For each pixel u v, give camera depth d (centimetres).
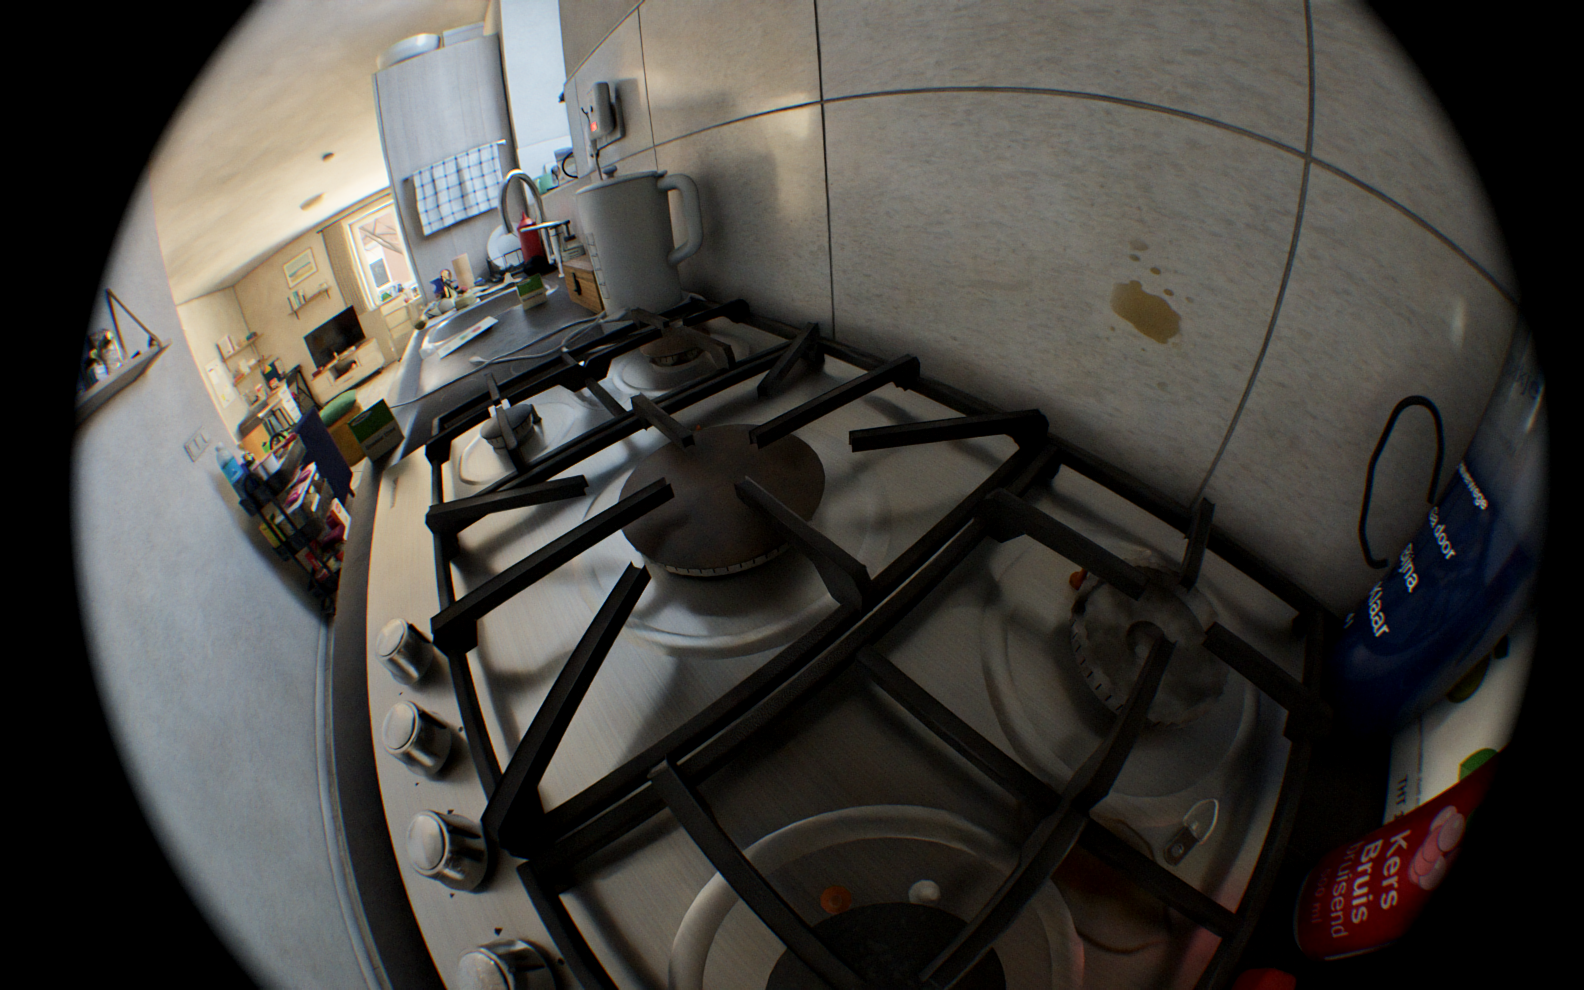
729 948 10.6
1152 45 11.7
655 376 44.7
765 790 15.8
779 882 12.8
